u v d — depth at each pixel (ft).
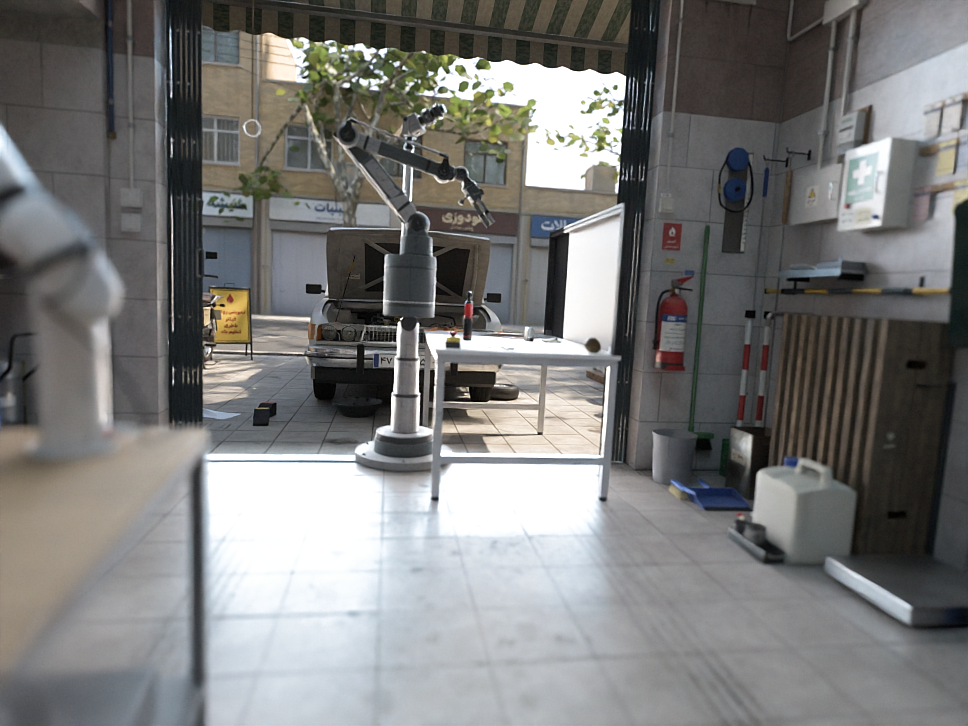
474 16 16.187
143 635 5.498
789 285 10.983
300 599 6.268
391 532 8.126
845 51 9.792
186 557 7.095
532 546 7.896
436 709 4.715
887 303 8.810
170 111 10.159
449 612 6.158
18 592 1.868
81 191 9.538
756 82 11.219
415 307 11.010
